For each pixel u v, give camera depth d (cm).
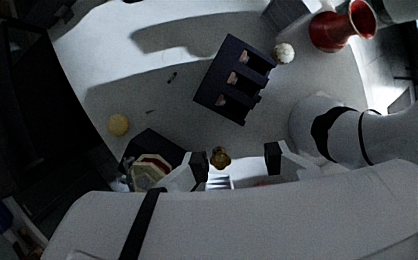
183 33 33.3
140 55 34.1
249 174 44.0
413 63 115.5
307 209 5.1
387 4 40.1
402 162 5.1
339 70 37.0
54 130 61.6
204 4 31.6
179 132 39.8
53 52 50.6
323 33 28.5
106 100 36.4
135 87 36.1
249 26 33.5
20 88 53.2
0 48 23.6
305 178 7.2
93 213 6.5
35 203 64.9
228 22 33.1
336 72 37.1
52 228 67.7
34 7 18.6
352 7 19.9
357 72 37.2
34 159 35.3
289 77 37.2
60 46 31.0
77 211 6.7
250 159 42.7
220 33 33.8
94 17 30.0
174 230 5.4
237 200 6.2
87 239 5.2
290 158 8.8
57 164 45.3
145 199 6.9
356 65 36.6
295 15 24.1
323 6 31.9
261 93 38.1
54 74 54.2
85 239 5.2
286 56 33.1
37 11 20.2
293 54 33.4
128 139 39.6
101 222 6.0
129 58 34.1
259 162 43.1
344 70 37.0
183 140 40.4
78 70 33.6
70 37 30.7
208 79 21.0
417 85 123.3
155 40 33.4
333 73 37.2
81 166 118.8
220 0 31.4
